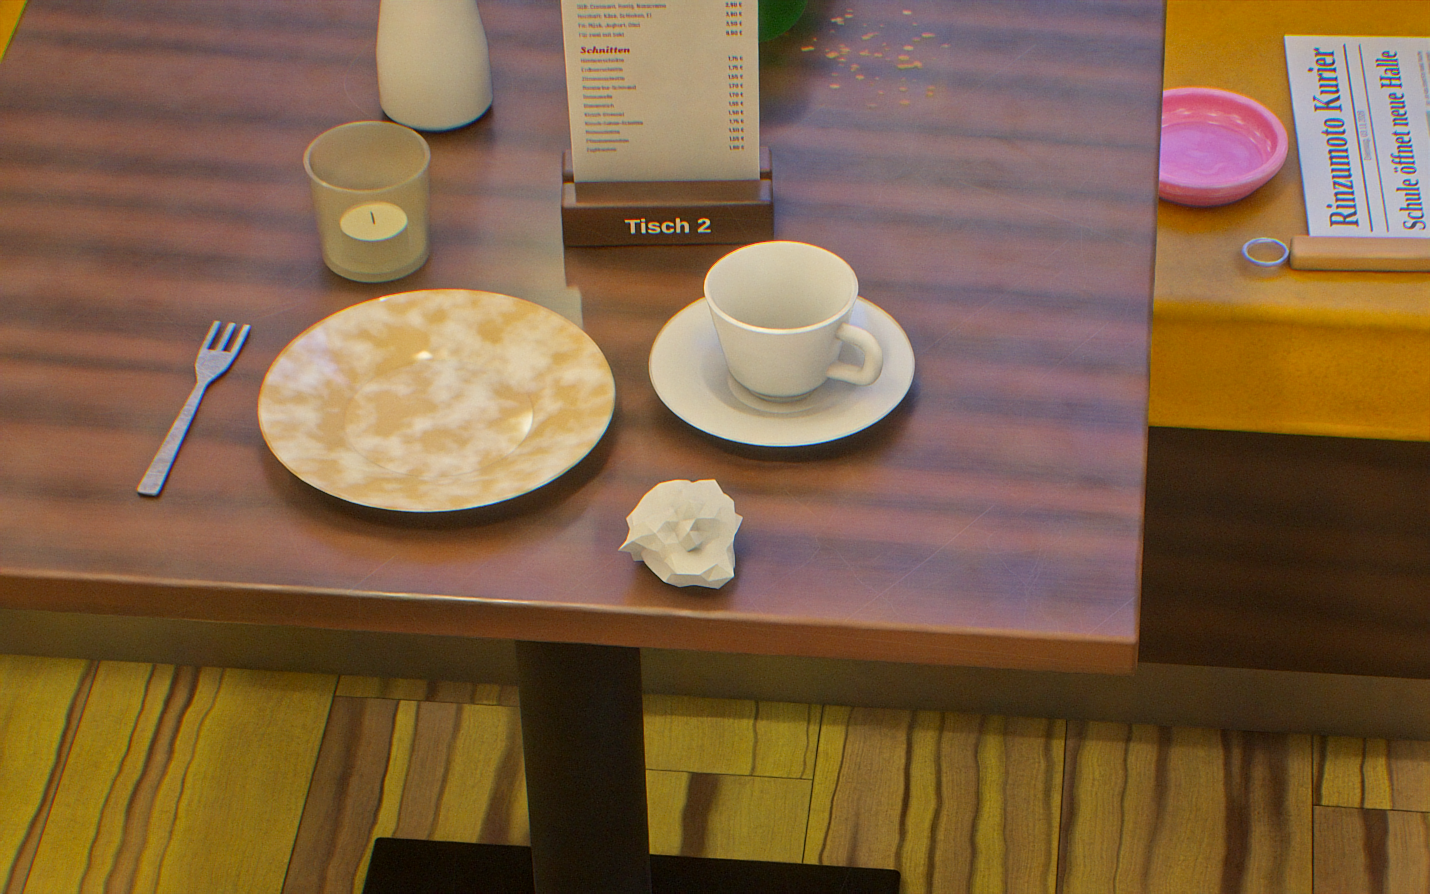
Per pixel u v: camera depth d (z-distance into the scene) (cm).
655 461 197.9
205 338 204.4
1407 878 281.4
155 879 279.7
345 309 203.6
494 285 208.7
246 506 194.9
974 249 211.6
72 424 199.5
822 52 225.5
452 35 214.7
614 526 194.2
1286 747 291.4
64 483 196.1
